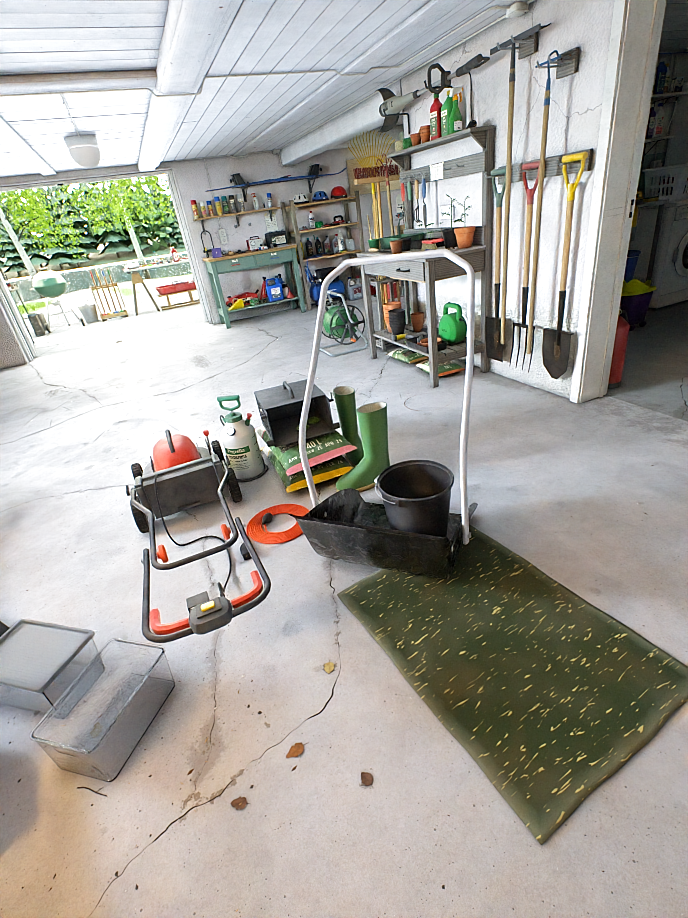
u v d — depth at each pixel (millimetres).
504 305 2885
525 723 1153
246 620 1576
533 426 2538
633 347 3419
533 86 2396
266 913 910
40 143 3690
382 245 3625
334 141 4552
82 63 2196
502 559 1664
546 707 1181
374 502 2085
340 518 1892
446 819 1004
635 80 2039
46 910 962
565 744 1100
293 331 5407
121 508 2347
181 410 3518
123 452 2963
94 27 1855
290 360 4340
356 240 6748
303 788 1094
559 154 2372
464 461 1388
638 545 1645
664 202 3778
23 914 962
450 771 1085
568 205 2327
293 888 937
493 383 3167
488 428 2589
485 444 2432
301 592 1658
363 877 938
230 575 1789
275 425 2385
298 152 5376
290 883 945
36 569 1990
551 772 1052
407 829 998
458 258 1425
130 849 1035
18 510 2470
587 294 2438
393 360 3920
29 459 3064
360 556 1607
